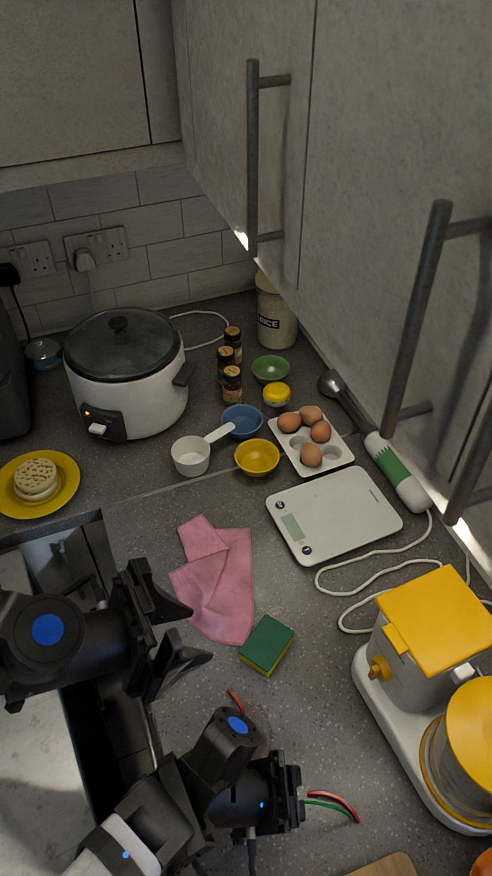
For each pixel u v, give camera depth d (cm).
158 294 156.7
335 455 122.5
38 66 86.1
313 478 118.7
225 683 91.1
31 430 128.8
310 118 54.4
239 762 59.0
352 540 106.4
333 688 90.4
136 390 114.5
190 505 114.4
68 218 134.2
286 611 99.1
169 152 101.8
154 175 134.4
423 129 39.9
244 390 136.8
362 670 87.2
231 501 115.0
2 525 111.7
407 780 81.7
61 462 120.4
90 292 146.1
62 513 113.5
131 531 110.5
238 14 63.4
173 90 94.8
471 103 35.1
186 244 149.4
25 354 141.1
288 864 75.4
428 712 83.1
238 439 126.2
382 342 52.9
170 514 113.0
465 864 75.2
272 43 57.6
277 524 109.1
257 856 76.0
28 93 88.0
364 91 45.2
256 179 61.6
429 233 35.3
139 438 124.8
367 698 86.3
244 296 163.2
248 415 128.4
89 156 97.6
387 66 41.7
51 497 115.4
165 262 150.9
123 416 118.9
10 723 89.8
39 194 128.4
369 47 43.1
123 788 143.0
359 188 49.6
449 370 44.4
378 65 42.7
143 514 113.1
